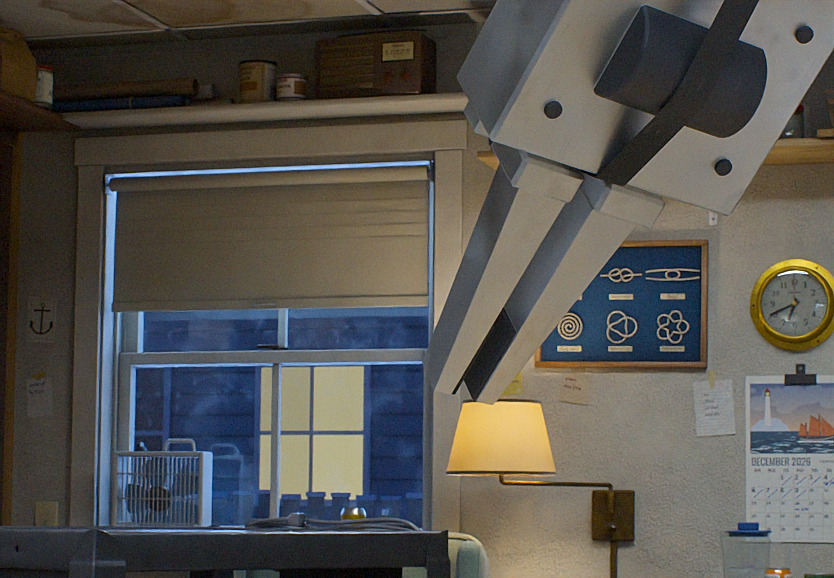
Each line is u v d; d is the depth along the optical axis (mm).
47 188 5872
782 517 5200
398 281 5569
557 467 5380
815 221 5254
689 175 705
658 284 5340
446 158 5529
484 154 5236
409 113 5572
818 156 5156
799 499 5193
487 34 695
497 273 723
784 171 5289
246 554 2875
